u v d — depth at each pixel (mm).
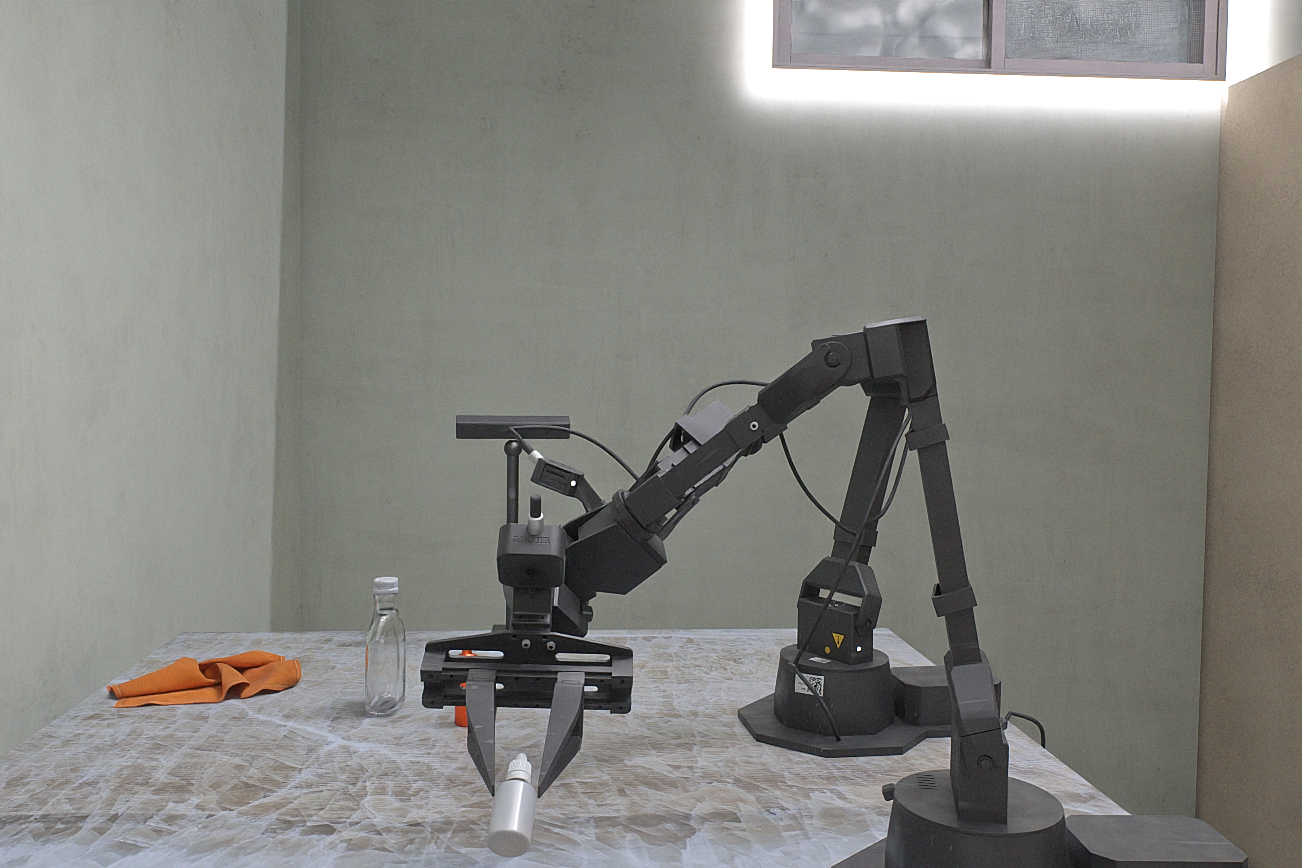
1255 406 2583
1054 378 2747
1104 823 841
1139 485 2771
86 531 1518
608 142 2661
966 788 774
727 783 1058
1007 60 2771
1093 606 2779
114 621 1611
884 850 891
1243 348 2632
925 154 2704
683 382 2697
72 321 1470
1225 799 2686
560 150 2656
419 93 2632
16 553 1331
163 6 1771
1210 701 2755
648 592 2716
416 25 2624
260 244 2309
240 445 2190
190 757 1110
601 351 2683
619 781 1060
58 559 1438
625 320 2683
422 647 1568
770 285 2698
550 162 2656
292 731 1195
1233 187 2680
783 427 1146
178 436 1856
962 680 783
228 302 2107
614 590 866
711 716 1267
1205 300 2759
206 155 1978
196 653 1518
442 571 2686
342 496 2665
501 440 2679
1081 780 1079
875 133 2695
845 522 1251
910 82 2694
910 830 789
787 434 2717
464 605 2693
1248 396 2611
